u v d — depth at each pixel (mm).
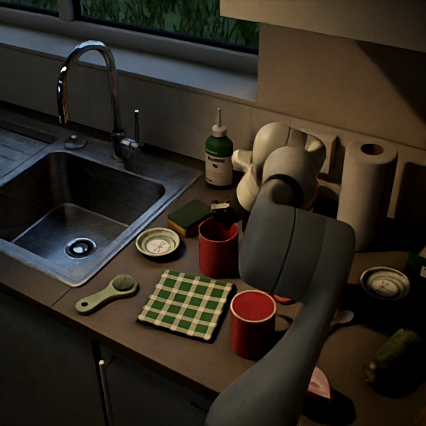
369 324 1203
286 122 1486
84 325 1266
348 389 1091
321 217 647
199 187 1608
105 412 1507
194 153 1710
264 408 628
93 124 1890
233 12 1080
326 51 1339
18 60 1941
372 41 962
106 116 1839
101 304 1301
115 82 1608
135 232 1479
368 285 1270
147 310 1267
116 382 1383
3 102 2082
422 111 1280
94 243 1734
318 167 893
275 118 1498
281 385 629
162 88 1658
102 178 1759
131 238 1463
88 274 1378
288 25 1032
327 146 1416
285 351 644
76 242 1746
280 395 627
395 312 1221
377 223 1324
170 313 1259
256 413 629
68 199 1883
